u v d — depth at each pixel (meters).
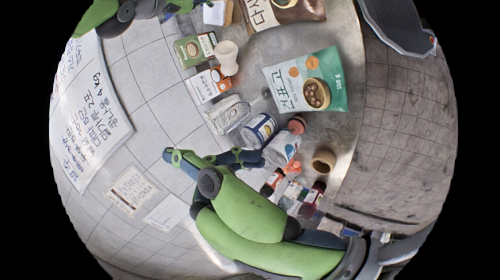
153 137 0.434
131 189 0.347
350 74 0.199
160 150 0.464
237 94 0.524
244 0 0.194
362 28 0.431
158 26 0.315
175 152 0.088
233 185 0.065
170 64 0.425
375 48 0.453
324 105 0.258
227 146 0.750
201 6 0.301
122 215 0.276
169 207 0.502
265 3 0.173
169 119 0.480
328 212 2.319
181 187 0.558
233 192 0.061
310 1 0.129
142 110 0.380
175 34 0.391
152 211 0.423
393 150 0.685
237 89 0.510
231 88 0.534
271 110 0.453
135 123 0.363
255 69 0.379
